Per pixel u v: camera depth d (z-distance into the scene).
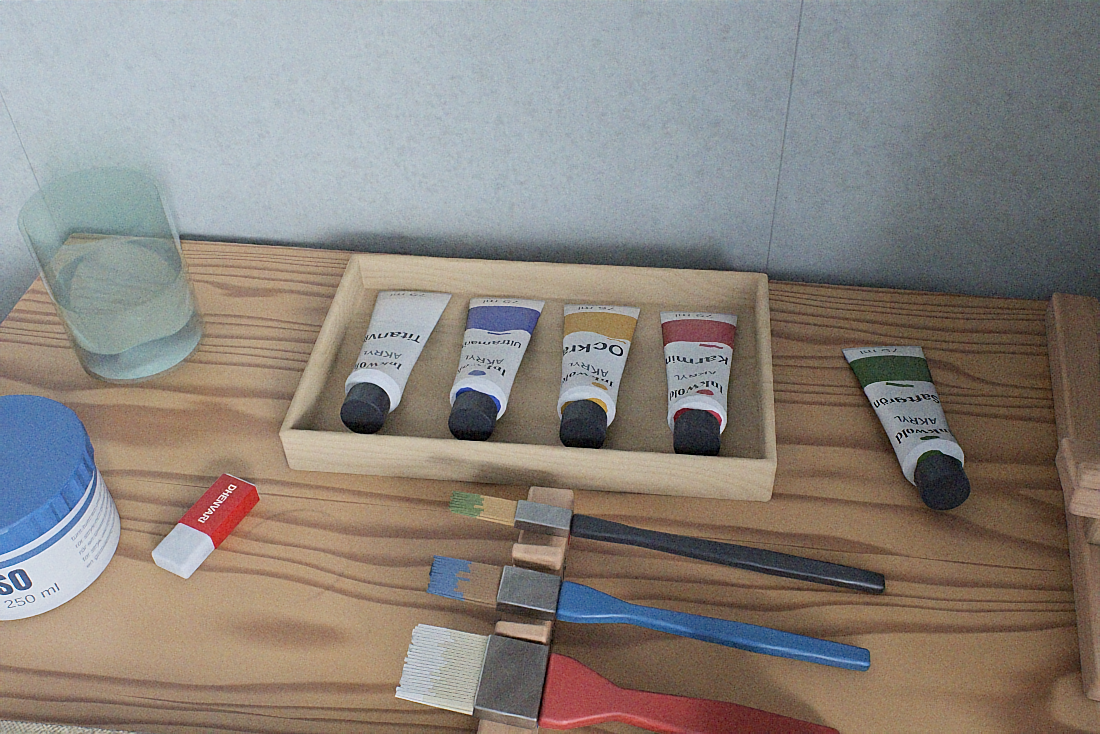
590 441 0.585
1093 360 0.623
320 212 0.762
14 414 0.546
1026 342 0.668
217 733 0.491
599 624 0.529
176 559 0.549
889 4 0.600
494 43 0.652
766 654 0.514
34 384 0.665
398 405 0.636
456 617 0.534
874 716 0.489
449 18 0.645
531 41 0.648
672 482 0.578
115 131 0.739
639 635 0.523
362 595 0.545
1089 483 0.462
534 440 0.613
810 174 0.683
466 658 0.474
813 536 0.564
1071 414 0.593
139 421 0.639
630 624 0.528
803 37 0.621
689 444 0.576
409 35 0.657
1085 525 0.533
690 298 0.693
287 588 0.549
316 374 0.630
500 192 0.727
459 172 0.721
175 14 0.670
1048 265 0.703
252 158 0.738
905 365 0.643
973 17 0.598
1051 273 0.707
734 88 0.650
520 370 0.655
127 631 0.532
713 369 0.619
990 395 0.636
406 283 0.711
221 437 0.628
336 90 0.691
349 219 0.762
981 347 0.666
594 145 0.692
